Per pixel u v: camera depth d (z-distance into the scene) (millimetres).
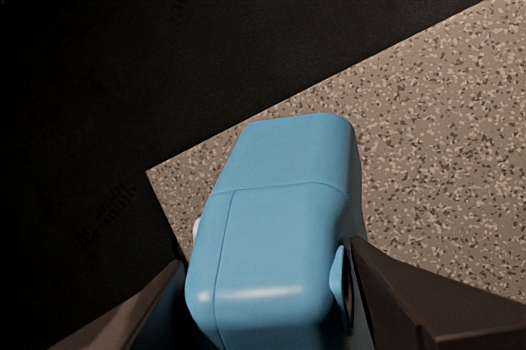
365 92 432
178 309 168
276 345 162
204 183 493
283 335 160
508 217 393
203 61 1542
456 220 408
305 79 1424
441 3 1280
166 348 150
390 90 424
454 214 408
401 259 426
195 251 180
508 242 394
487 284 400
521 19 383
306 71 1422
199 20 1542
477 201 401
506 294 395
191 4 1550
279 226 178
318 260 166
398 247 426
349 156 222
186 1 1556
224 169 219
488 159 397
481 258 402
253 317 159
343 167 209
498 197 395
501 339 108
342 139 231
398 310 129
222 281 166
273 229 177
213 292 164
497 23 390
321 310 157
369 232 435
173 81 1583
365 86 431
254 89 1483
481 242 401
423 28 1300
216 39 1523
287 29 1438
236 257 172
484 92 396
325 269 164
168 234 1611
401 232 425
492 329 108
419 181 418
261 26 1467
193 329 164
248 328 160
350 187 202
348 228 189
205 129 1548
